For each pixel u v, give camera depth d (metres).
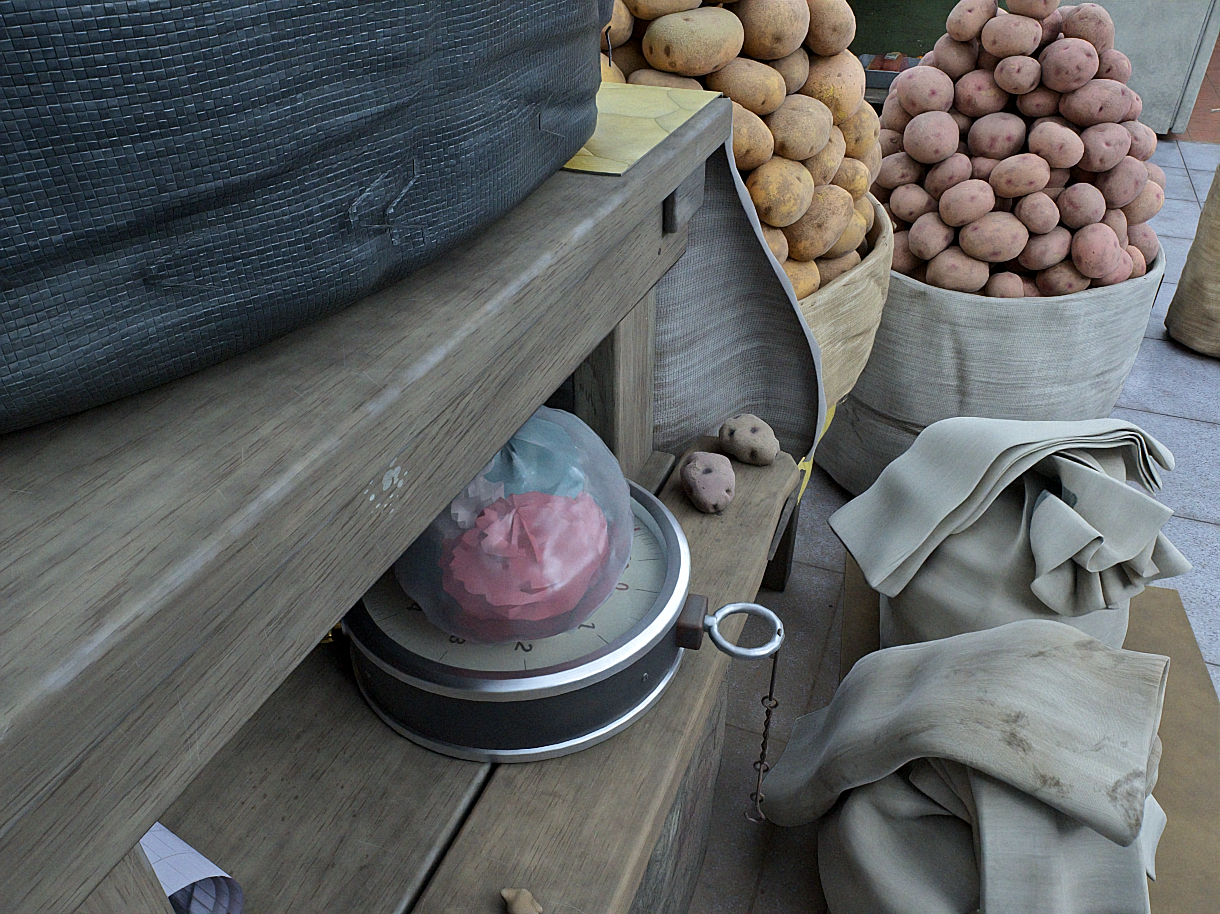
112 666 0.243
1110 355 1.534
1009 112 1.488
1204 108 4.247
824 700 1.403
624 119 0.644
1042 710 0.881
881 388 1.606
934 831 0.958
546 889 0.527
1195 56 3.611
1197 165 3.552
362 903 0.521
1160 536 1.148
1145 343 2.351
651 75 0.891
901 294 1.500
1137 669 0.899
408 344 0.372
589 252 0.493
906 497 1.306
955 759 0.871
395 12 0.316
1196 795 1.259
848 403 1.695
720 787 1.278
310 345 0.372
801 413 0.948
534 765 0.596
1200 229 2.216
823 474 1.888
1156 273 1.513
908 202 1.485
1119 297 1.455
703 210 0.785
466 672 0.566
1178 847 1.196
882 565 1.271
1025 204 1.410
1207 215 2.192
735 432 0.859
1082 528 1.118
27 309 0.272
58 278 0.275
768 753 1.324
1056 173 1.442
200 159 0.279
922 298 1.482
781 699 1.406
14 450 0.311
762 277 0.844
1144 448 1.218
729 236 0.806
